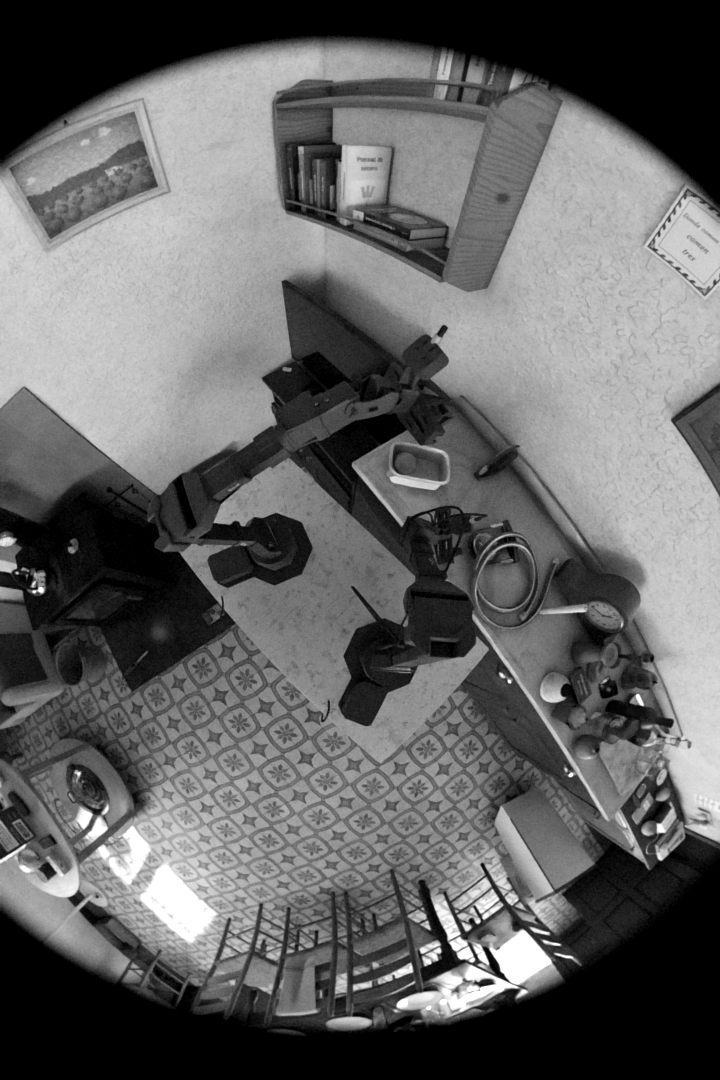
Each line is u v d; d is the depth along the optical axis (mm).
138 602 1431
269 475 901
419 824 1270
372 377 363
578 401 559
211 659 1553
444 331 288
